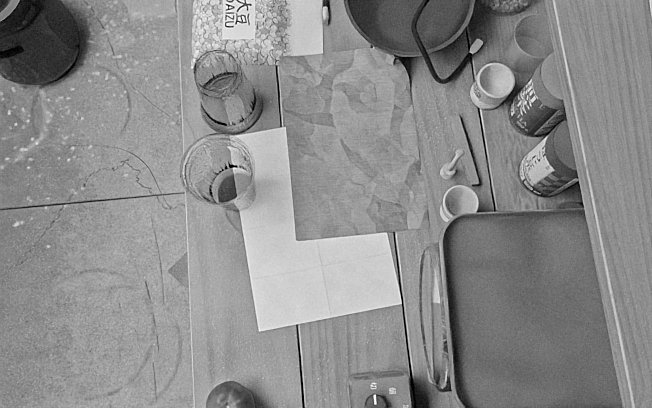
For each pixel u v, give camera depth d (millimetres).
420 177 917
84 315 1658
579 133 473
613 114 476
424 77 955
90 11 1866
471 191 849
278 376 853
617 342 441
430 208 908
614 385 629
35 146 1767
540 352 637
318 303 875
